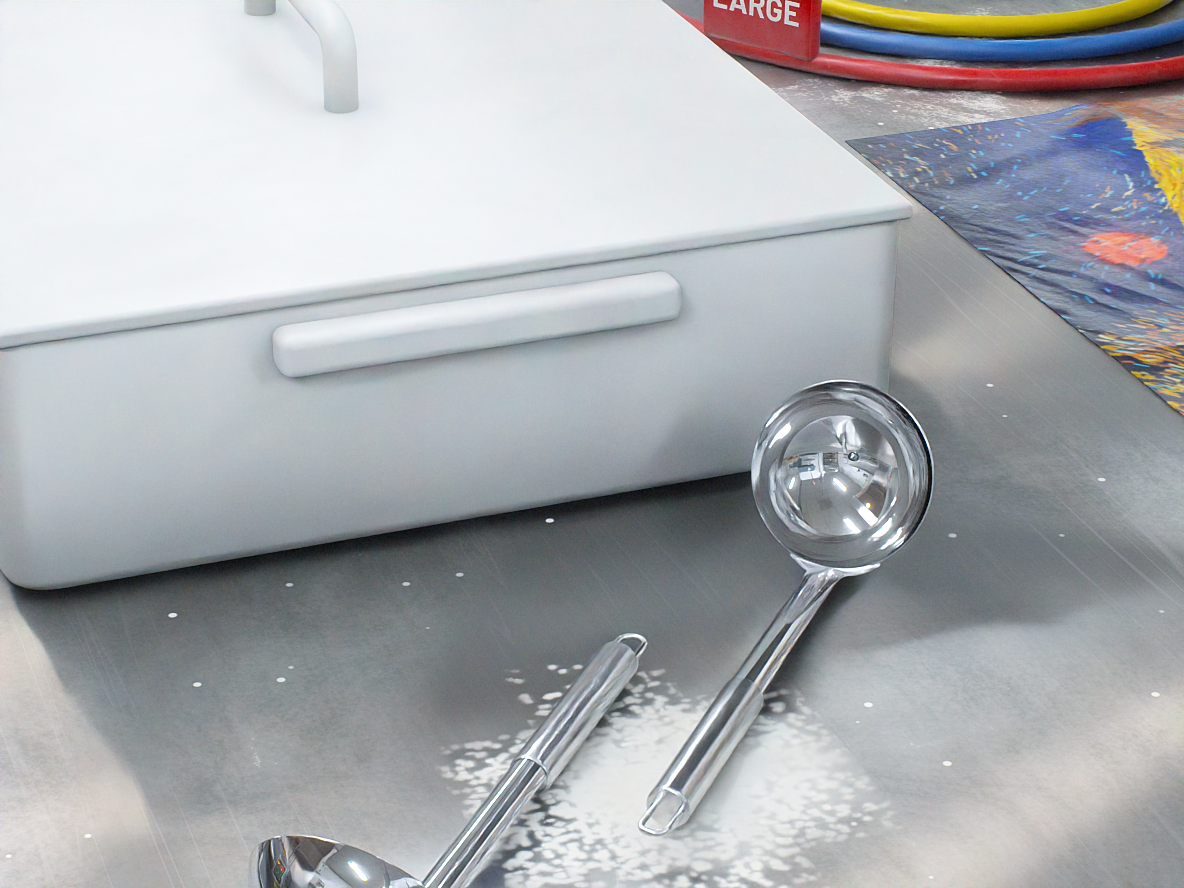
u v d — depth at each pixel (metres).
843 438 0.917
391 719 0.825
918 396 1.014
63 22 1.084
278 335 0.866
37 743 0.812
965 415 1.001
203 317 0.862
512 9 1.102
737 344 0.933
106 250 0.894
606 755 0.809
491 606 0.882
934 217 1.159
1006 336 1.059
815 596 0.871
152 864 0.761
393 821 0.780
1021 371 1.033
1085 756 0.811
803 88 1.291
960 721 0.827
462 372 0.901
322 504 0.904
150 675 0.845
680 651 0.860
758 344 0.936
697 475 0.951
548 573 0.901
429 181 0.946
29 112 1.000
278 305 0.869
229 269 0.881
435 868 0.745
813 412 0.912
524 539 0.920
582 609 0.881
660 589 0.892
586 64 1.048
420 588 0.892
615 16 1.096
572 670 0.850
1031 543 0.920
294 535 0.905
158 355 0.861
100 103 1.008
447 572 0.901
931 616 0.879
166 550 0.891
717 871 0.761
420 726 0.822
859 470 0.918
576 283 0.900
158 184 0.942
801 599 0.867
